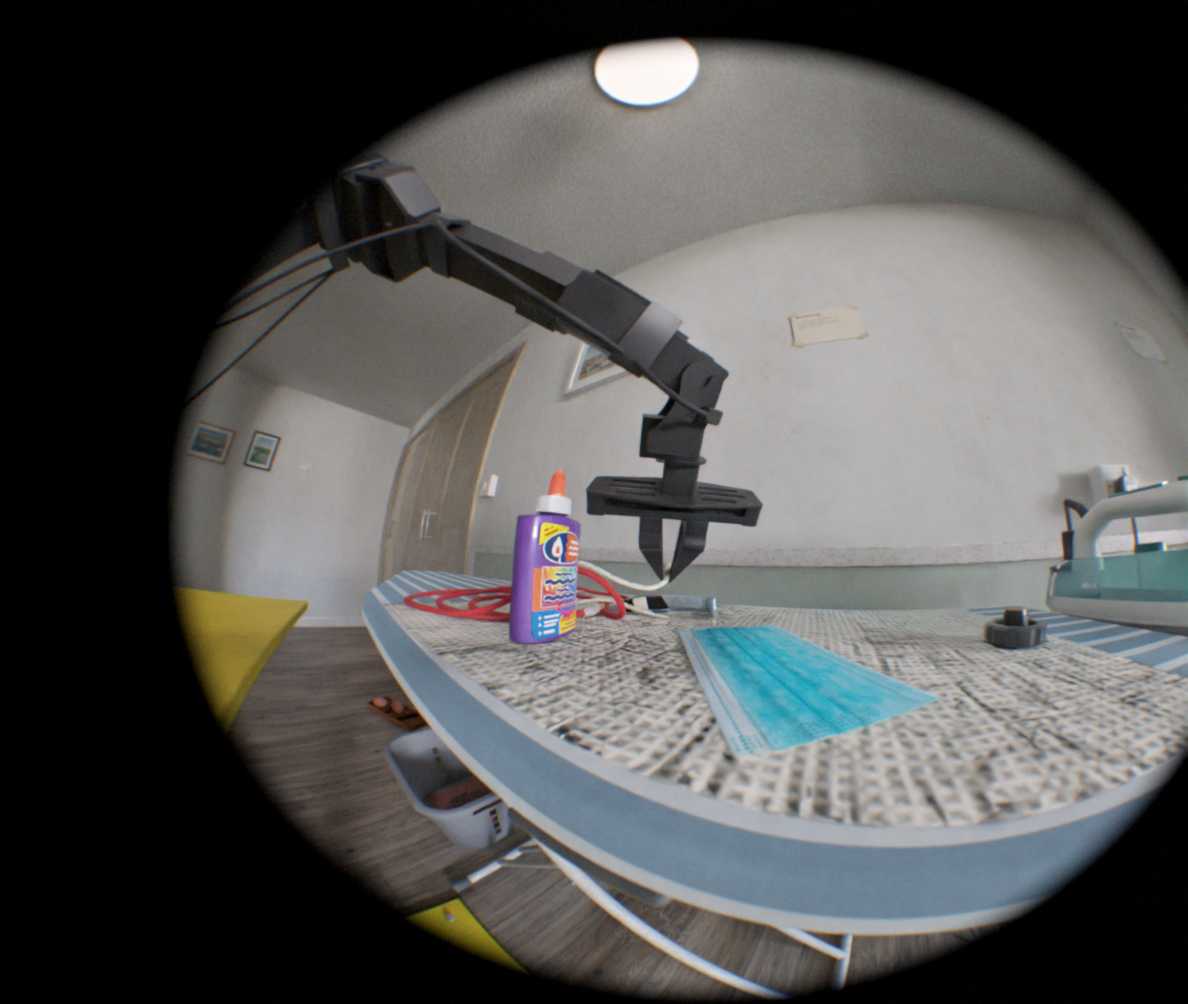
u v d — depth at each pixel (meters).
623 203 0.561
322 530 1.259
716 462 0.525
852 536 0.409
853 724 0.079
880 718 0.080
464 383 1.383
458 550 0.918
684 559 0.258
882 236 0.470
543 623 0.168
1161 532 0.161
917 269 0.423
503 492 0.819
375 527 1.735
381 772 0.356
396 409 1.631
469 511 0.885
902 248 0.443
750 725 0.085
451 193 0.318
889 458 0.406
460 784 0.460
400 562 1.308
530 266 0.104
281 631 0.079
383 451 1.781
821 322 0.494
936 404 0.385
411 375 1.282
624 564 0.563
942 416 0.379
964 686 0.093
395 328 0.853
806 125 0.247
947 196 0.362
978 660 0.118
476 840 0.274
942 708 0.079
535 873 0.254
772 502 0.469
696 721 0.089
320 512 1.244
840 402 0.453
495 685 0.095
